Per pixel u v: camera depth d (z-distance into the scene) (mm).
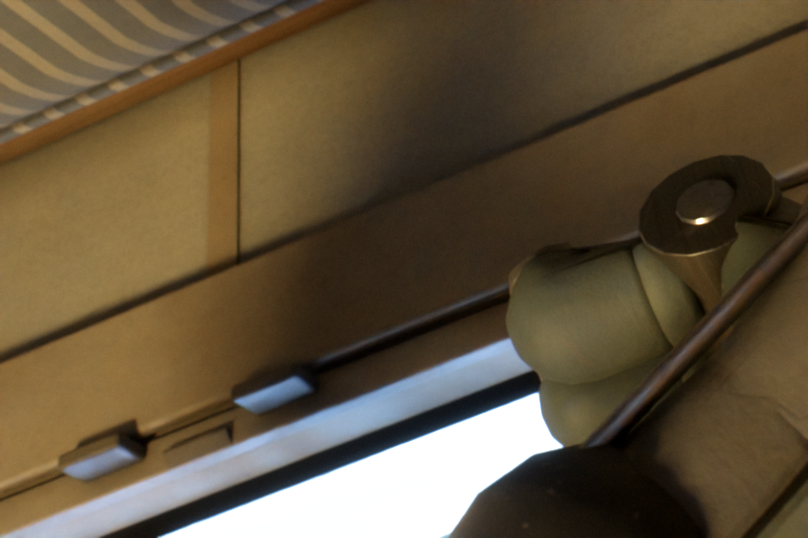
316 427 816
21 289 939
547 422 185
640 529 107
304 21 963
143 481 796
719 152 759
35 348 906
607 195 770
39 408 836
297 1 810
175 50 824
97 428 812
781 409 114
